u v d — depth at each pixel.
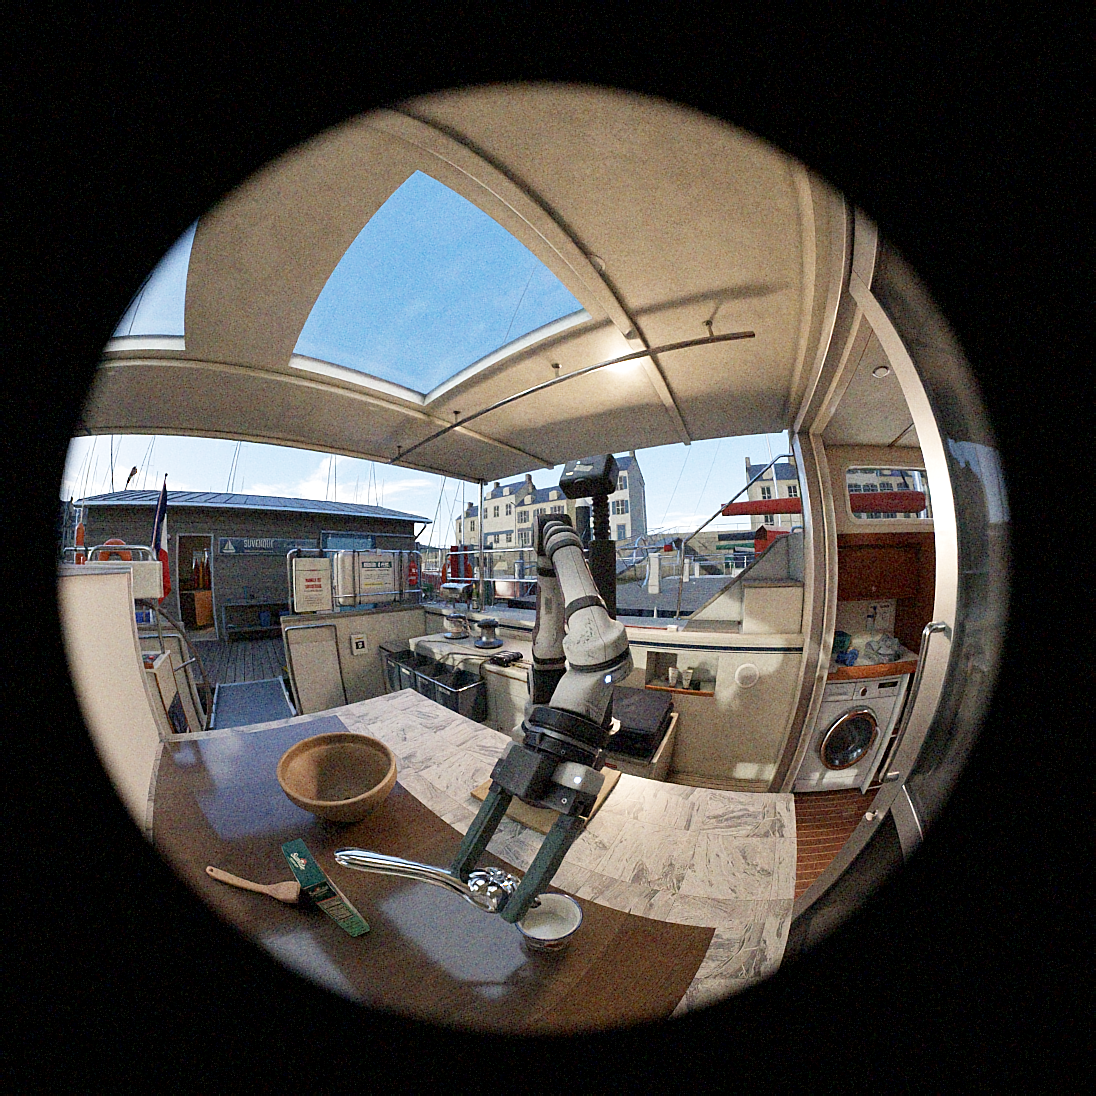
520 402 1.317
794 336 0.557
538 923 0.202
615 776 0.593
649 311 0.667
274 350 0.593
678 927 0.149
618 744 1.219
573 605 0.297
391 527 6.809
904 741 0.141
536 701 0.548
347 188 0.154
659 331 0.756
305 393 0.924
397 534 6.876
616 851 0.362
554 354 0.943
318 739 0.512
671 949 0.108
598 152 0.152
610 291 0.582
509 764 0.184
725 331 0.671
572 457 2.124
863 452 0.844
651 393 1.180
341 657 2.219
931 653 0.139
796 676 1.104
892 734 0.514
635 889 0.258
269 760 0.469
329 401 1.047
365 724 0.819
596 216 0.343
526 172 0.221
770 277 0.368
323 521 5.379
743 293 0.475
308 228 0.215
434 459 2.044
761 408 1.112
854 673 0.759
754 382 0.917
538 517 0.494
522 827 0.450
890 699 0.606
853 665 0.825
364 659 2.405
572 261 0.479
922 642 0.151
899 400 0.384
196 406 0.614
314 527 5.208
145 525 1.924
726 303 0.543
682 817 0.417
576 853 0.369
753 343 0.682
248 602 3.630
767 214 0.168
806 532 1.115
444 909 0.219
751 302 0.498
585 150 0.151
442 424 1.436
